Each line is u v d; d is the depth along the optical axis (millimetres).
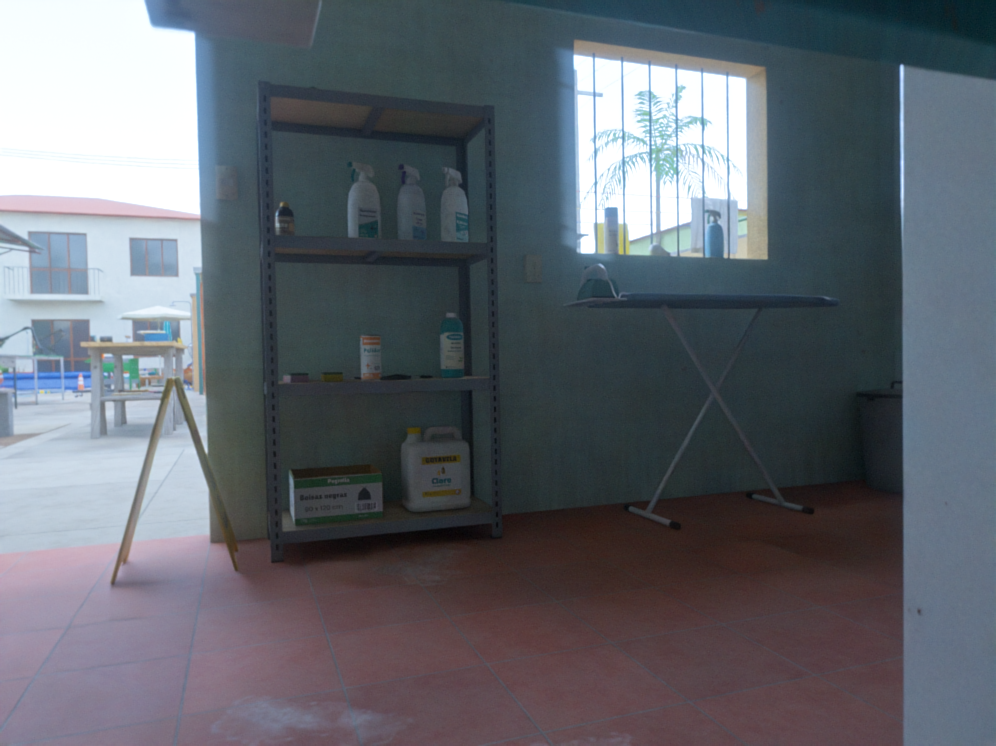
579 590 1989
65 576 2214
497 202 2936
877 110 3608
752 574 2104
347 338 2743
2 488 3849
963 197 454
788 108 3422
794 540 2475
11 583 2153
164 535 2721
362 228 2477
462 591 2000
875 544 2404
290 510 2595
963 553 460
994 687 444
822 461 3536
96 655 1606
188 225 25976
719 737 1213
